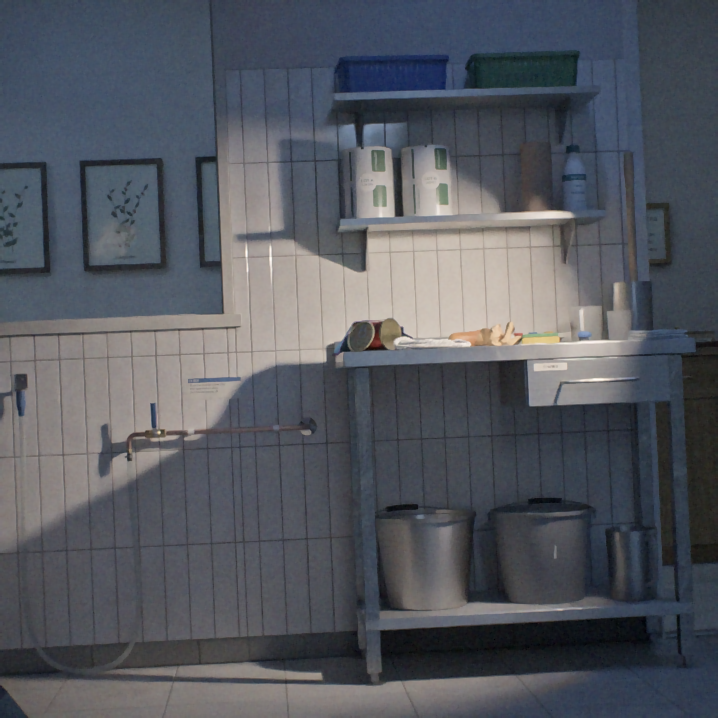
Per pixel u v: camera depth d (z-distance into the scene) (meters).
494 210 4.352
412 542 3.965
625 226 4.376
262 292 4.305
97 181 6.275
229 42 4.311
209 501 4.286
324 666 4.164
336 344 4.292
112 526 4.267
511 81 4.178
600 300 4.368
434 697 3.698
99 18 6.299
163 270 6.298
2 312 6.252
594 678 3.845
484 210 4.351
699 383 5.979
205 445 4.287
